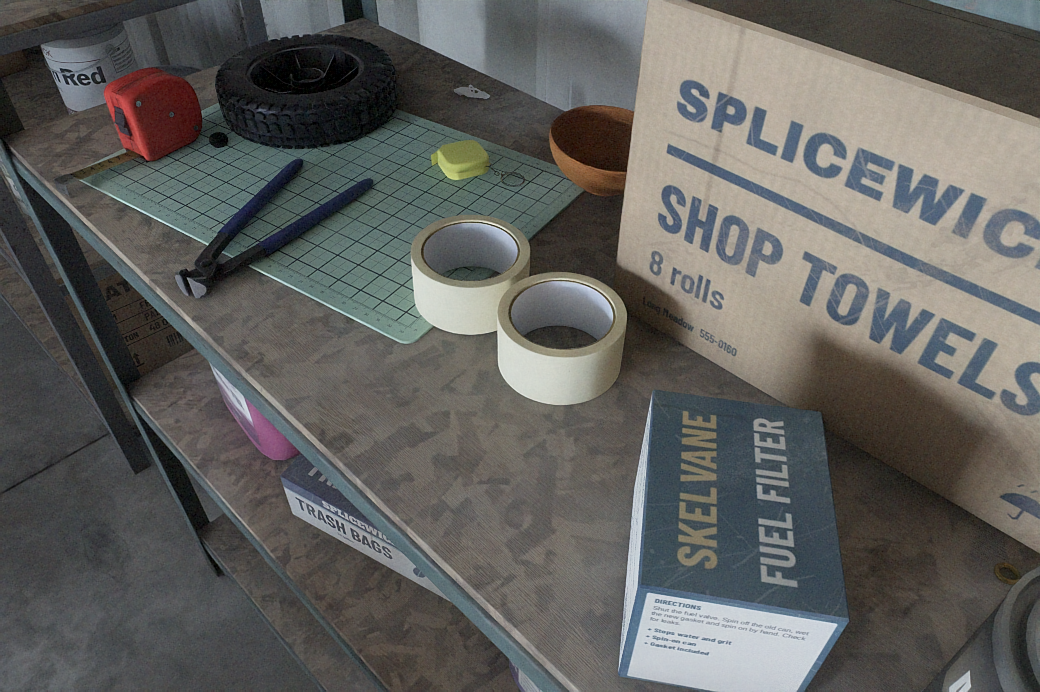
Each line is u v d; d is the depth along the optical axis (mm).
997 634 333
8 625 1394
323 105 816
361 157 831
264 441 1010
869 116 427
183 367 1165
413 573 901
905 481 535
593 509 516
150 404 1111
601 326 618
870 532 506
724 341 592
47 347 1736
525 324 628
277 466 1035
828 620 358
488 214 757
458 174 794
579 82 1199
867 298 481
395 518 515
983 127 389
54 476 1629
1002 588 478
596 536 501
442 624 878
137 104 778
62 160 826
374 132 870
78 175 781
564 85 1217
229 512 997
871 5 474
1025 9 126
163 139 817
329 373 604
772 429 437
